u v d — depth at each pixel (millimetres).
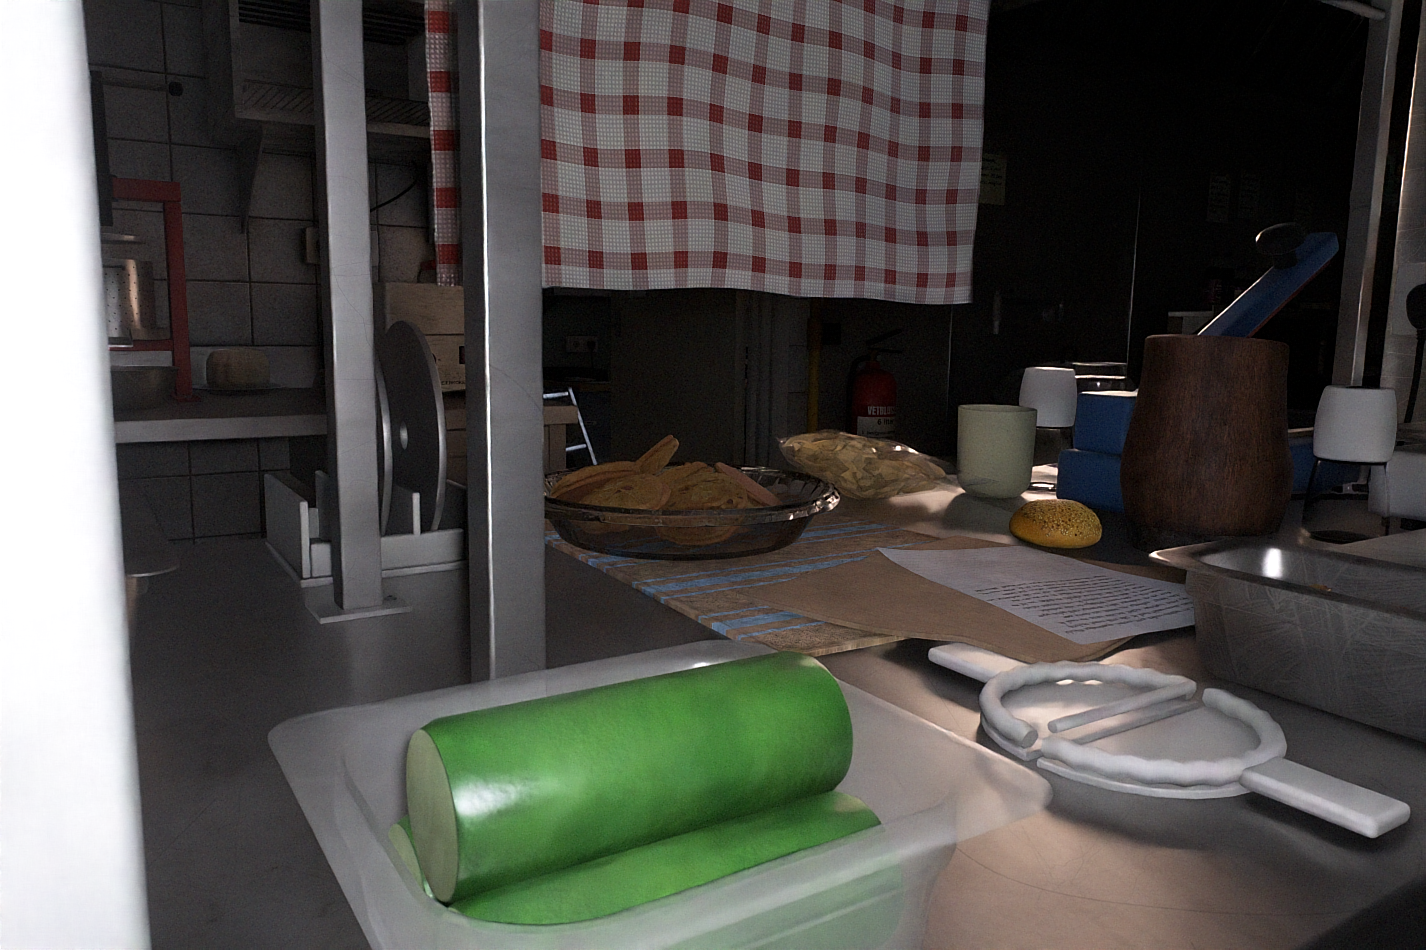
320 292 2537
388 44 2476
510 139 396
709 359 3492
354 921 323
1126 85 4011
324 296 627
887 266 834
